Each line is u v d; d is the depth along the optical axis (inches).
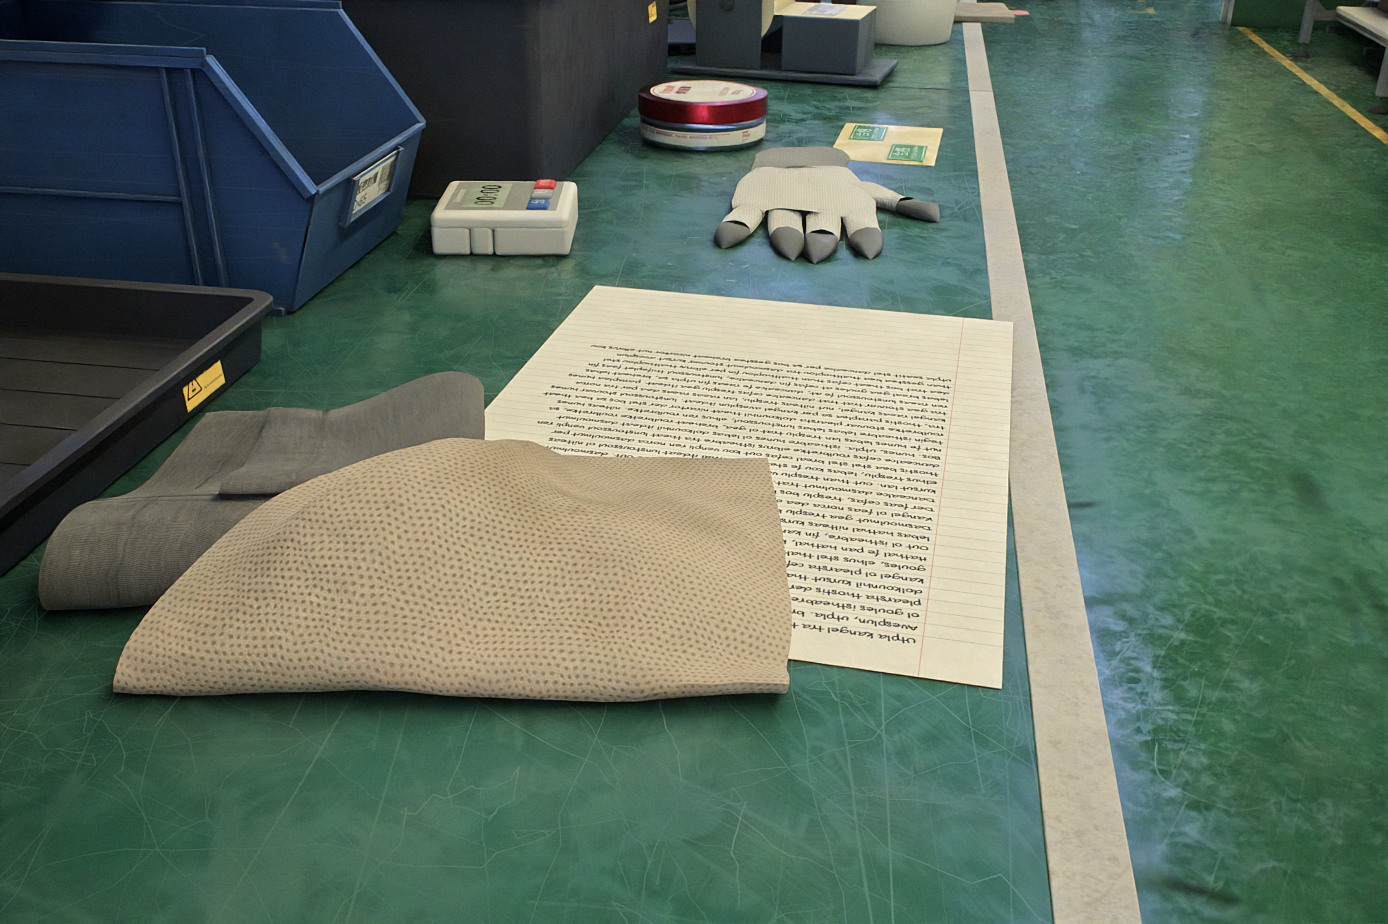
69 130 23.76
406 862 12.15
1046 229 136.52
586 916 11.59
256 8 27.71
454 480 15.38
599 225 30.07
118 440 18.45
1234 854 55.94
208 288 22.59
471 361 22.83
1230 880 54.59
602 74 36.13
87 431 17.53
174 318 22.70
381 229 28.23
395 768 13.32
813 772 13.32
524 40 29.54
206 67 22.57
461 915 11.58
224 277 24.44
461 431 18.50
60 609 15.61
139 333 22.91
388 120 28.34
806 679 14.72
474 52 29.86
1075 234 135.06
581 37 33.41
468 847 12.33
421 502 14.99
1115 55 229.08
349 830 12.52
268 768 13.30
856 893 11.86
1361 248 131.76
